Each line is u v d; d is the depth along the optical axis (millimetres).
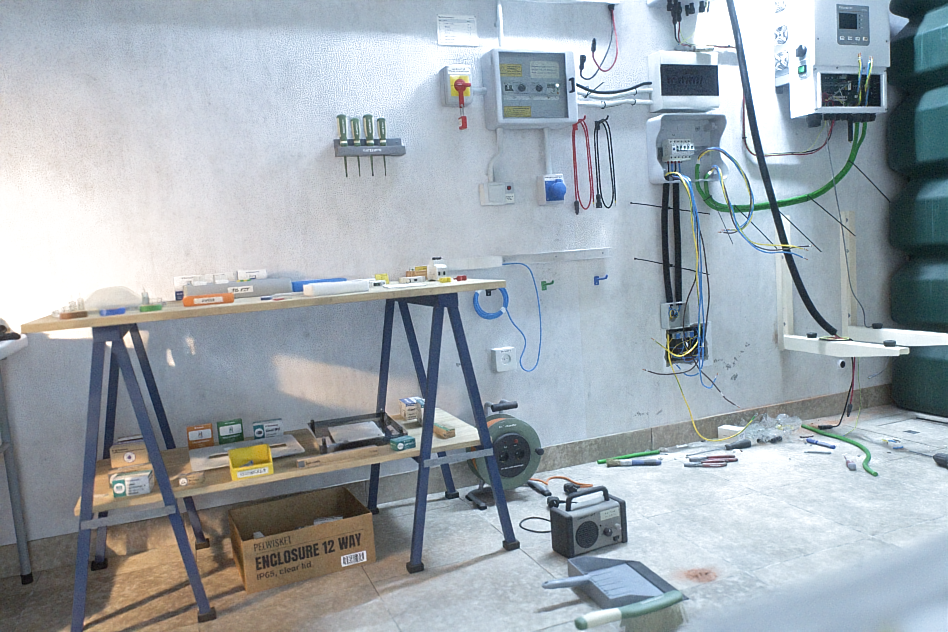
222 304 1881
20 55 2181
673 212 3006
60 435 2284
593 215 2914
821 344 3071
